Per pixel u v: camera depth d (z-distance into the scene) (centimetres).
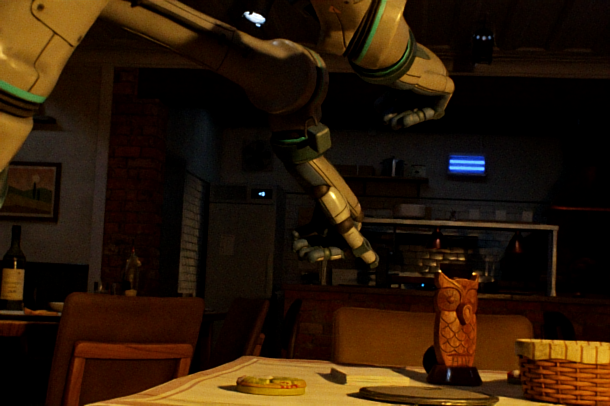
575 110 772.5
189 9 110.5
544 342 135.7
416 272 1128.2
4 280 349.5
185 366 297.8
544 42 737.4
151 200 804.7
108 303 280.3
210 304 1109.1
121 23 109.9
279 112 111.5
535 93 775.8
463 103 781.0
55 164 809.8
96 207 803.9
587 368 123.0
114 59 812.8
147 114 809.0
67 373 279.9
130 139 808.6
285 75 110.5
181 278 1021.2
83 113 813.7
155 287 820.5
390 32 90.7
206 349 587.3
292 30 738.7
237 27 737.9
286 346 539.0
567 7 644.7
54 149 813.7
